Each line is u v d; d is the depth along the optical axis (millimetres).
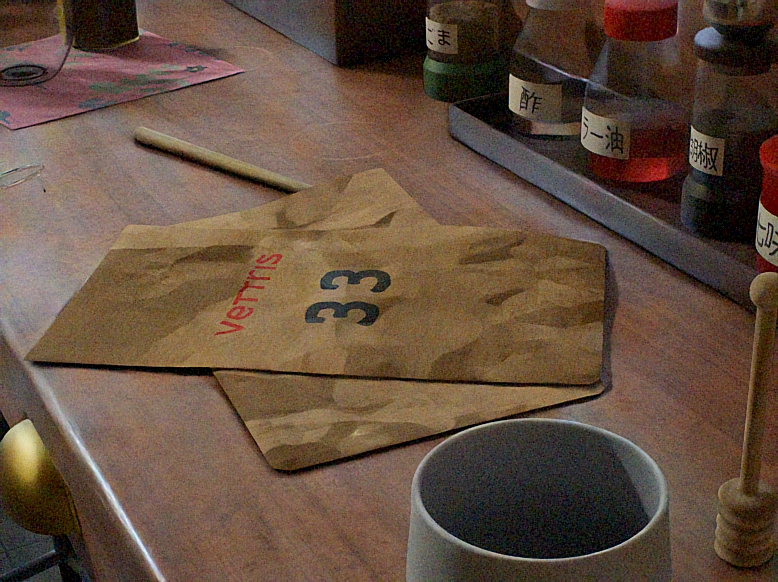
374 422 582
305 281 702
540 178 799
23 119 949
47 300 700
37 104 977
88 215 796
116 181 842
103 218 792
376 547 507
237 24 1149
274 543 512
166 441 577
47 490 676
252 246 742
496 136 833
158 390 615
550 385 603
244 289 696
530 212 777
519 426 440
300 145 887
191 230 763
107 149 893
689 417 579
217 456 565
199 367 632
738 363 618
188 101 974
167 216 791
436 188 814
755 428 470
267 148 884
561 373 608
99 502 551
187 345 645
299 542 512
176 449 571
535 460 446
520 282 686
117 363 634
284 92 984
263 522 524
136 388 617
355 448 563
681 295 679
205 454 567
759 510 477
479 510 452
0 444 718
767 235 659
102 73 1038
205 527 522
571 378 603
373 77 1008
